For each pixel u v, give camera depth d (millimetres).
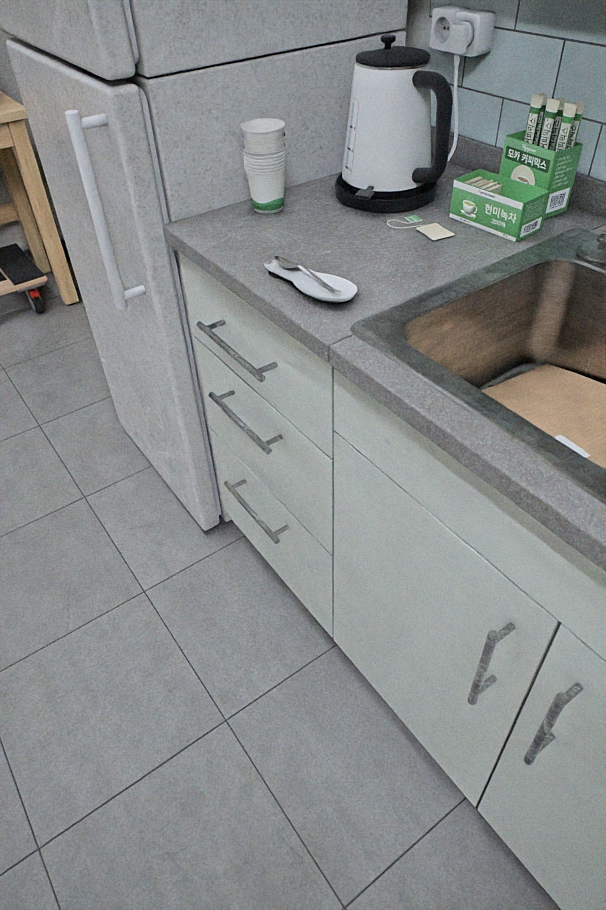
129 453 1942
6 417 2093
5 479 1877
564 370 1004
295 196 1148
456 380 723
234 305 1023
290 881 1110
